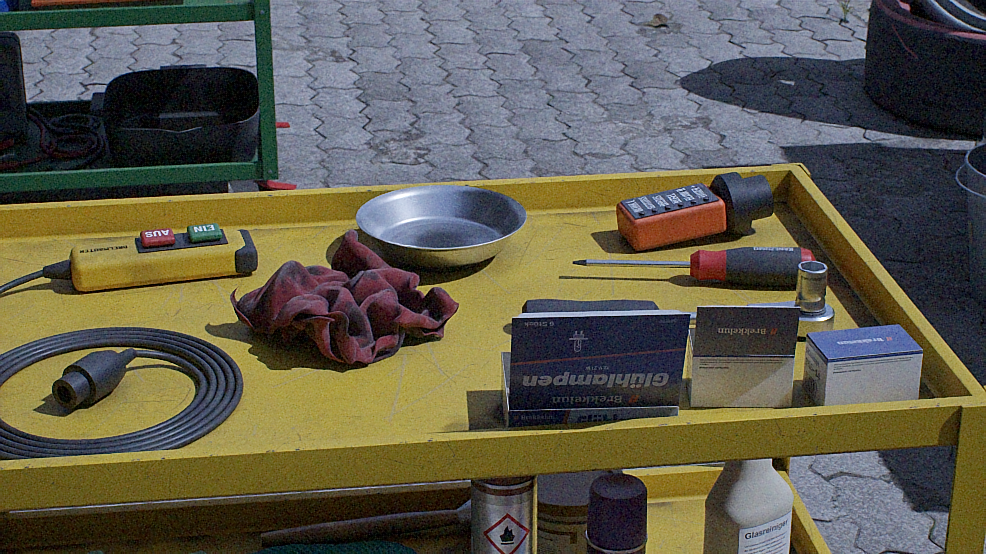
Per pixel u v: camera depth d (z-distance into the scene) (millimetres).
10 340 1486
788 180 1757
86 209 1675
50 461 1243
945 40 4187
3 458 1304
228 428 1350
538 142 4215
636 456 1296
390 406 1381
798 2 5295
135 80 3938
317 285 1501
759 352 1357
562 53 4845
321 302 1430
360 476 1272
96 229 1683
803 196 1714
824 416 1303
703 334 1348
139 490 1254
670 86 4584
